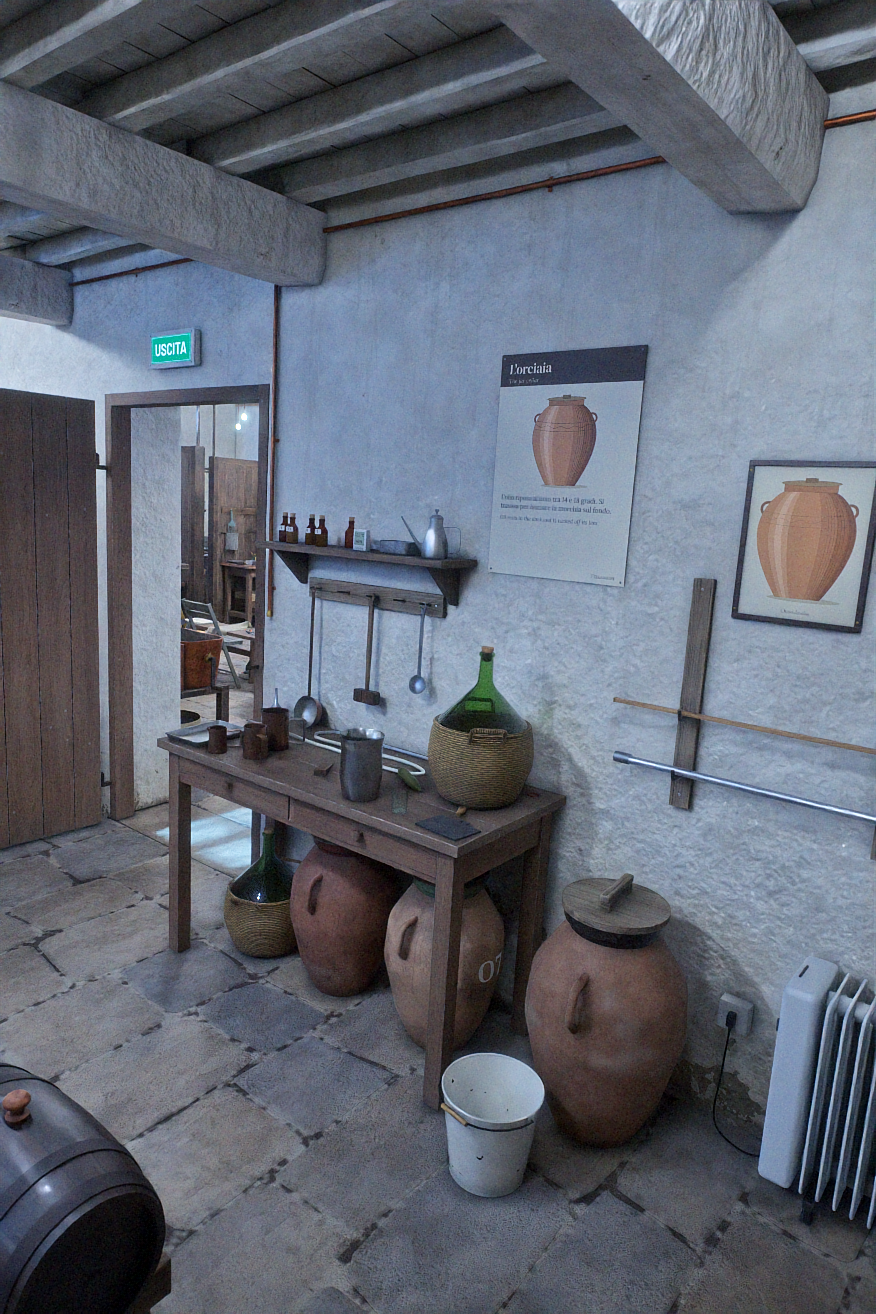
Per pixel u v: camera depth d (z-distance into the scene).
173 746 3.105
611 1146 2.401
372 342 3.093
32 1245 1.340
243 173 3.080
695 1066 2.605
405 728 3.196
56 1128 1.525
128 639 4.445
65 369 4.393
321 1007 3.002
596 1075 2.257
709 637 2.423
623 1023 2.221
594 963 2.283
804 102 1.967
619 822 2.677
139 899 3.705
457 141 2.532
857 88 2.058
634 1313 1.915
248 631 8.061
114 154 2.500
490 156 2.542
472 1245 2.068
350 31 1.917
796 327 2.202
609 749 2.671
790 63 1.863
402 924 2.654
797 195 2.099
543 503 2.716
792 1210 2.226
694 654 2.441
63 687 4.212
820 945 2.331
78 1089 2.525
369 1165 2.299
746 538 2.329
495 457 2.818
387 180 2.787
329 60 2.251
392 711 3.229
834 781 2.264
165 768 4.827
